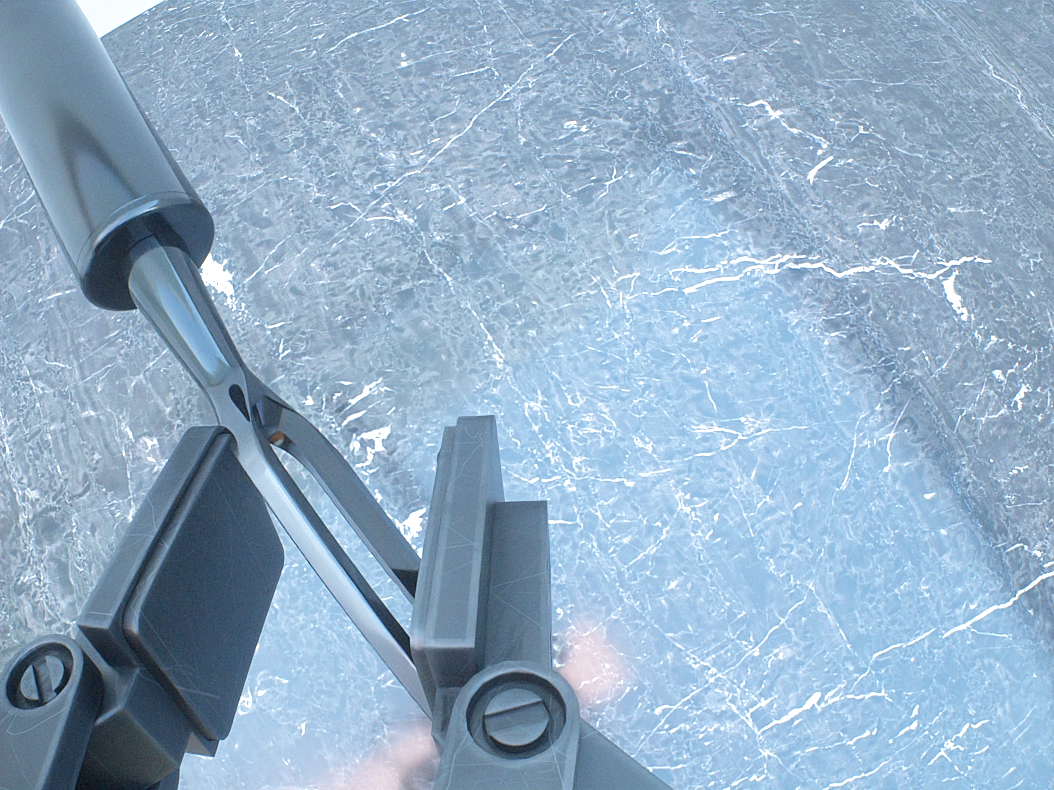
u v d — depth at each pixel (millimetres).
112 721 63
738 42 378
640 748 259
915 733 259
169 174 107
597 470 295
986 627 274
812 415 304
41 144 101
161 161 107
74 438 293
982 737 257
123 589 68
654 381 308
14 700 59
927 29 395
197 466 87
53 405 298
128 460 291
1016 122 372
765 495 293
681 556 284
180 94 359
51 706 57
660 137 351
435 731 62
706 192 340
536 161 344
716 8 387
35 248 326
